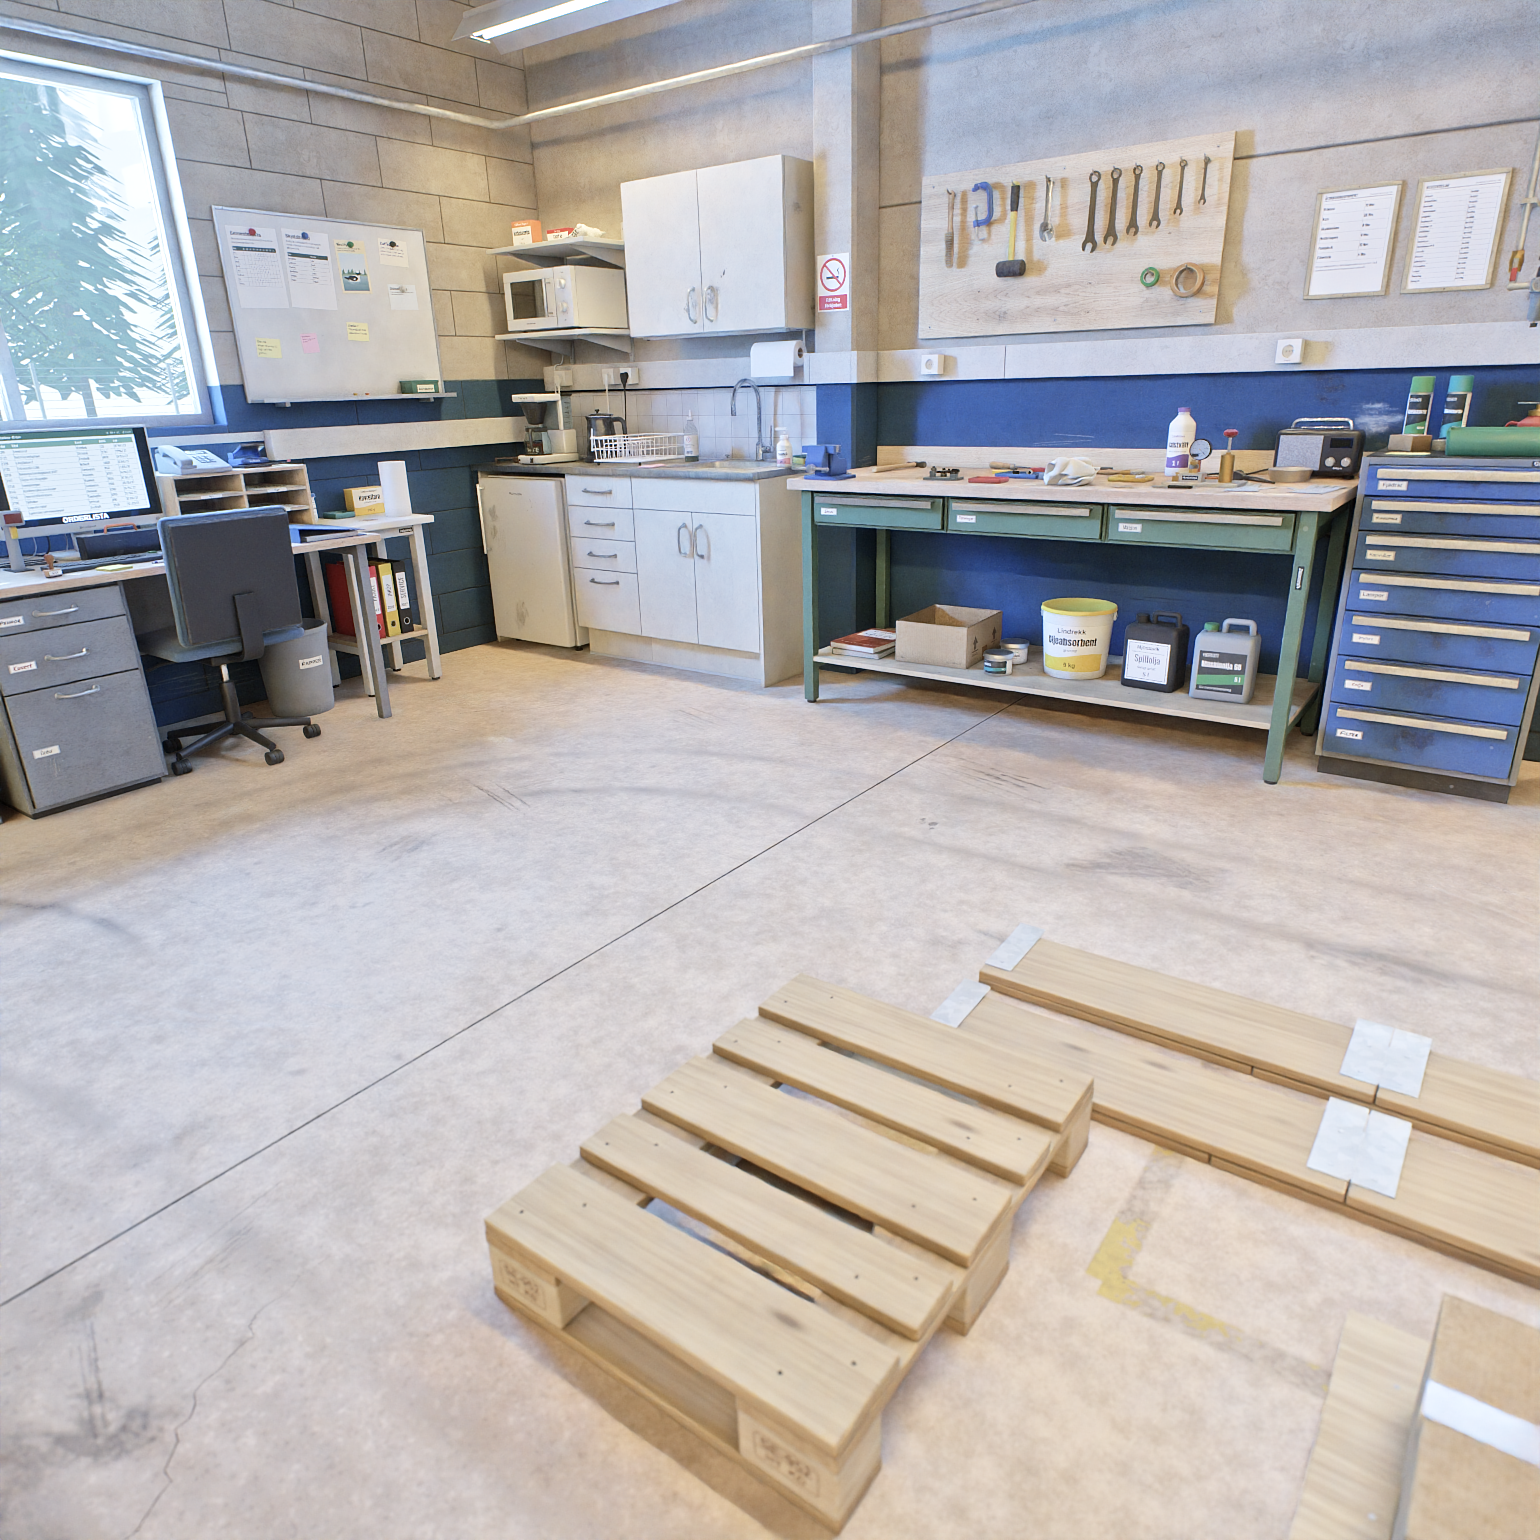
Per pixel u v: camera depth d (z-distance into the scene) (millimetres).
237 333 4219
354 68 4418
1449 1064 1913
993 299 4042
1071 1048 1990
